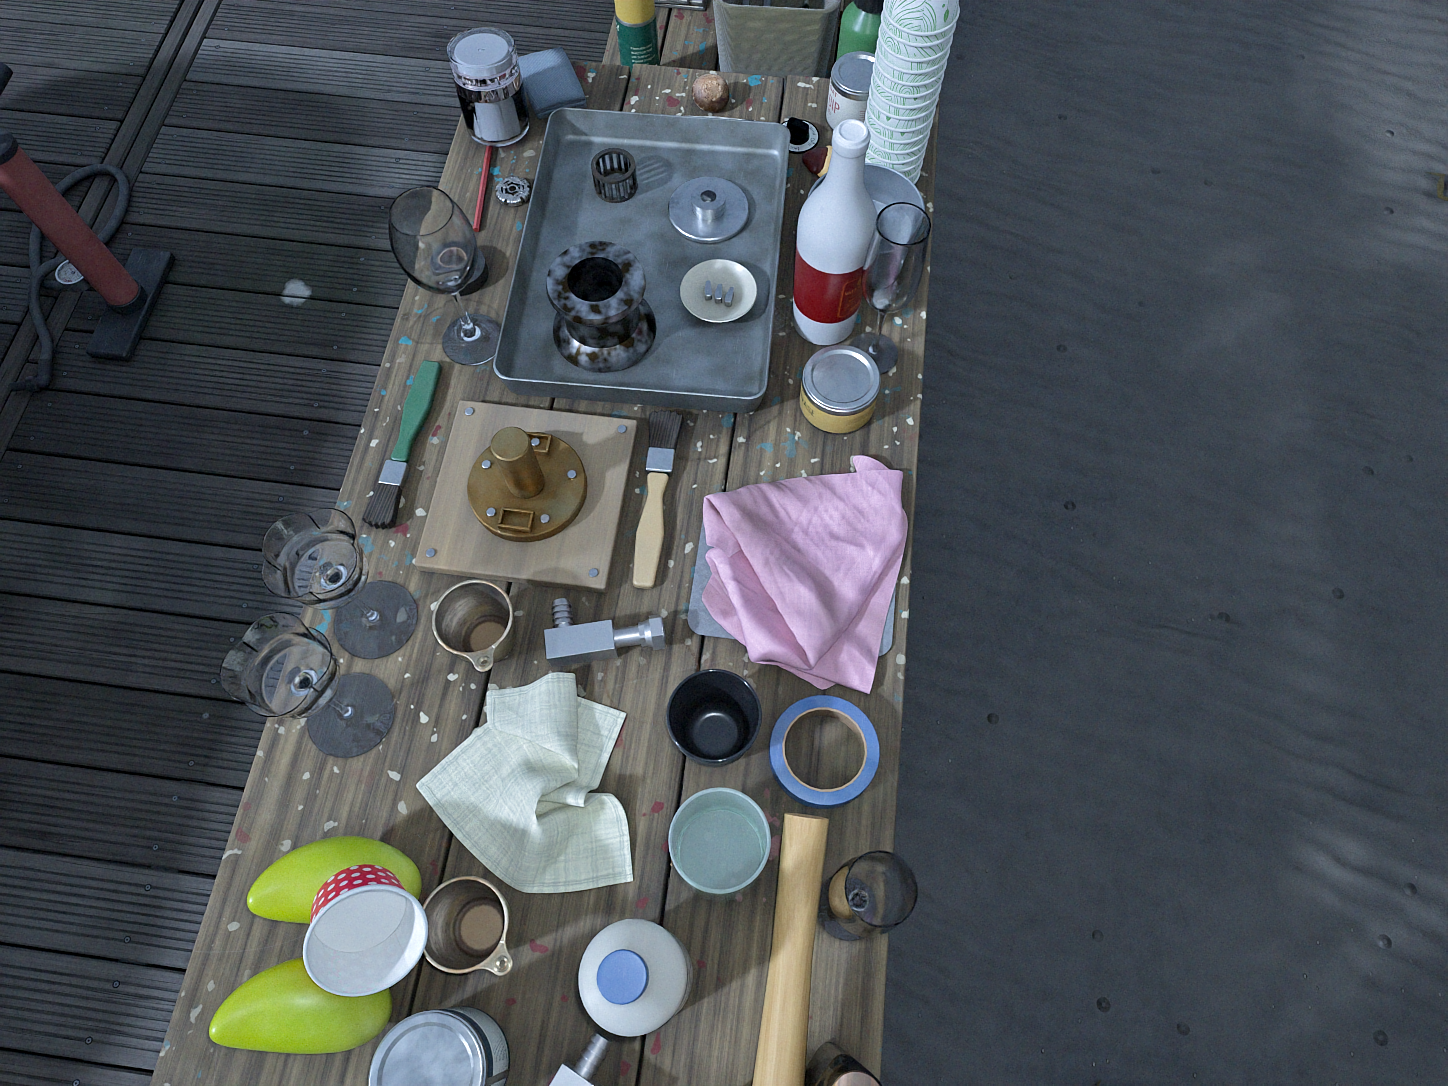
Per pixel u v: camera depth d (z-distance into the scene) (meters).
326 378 2.057
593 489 1.040
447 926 0.876
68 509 1.936
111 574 1.882
